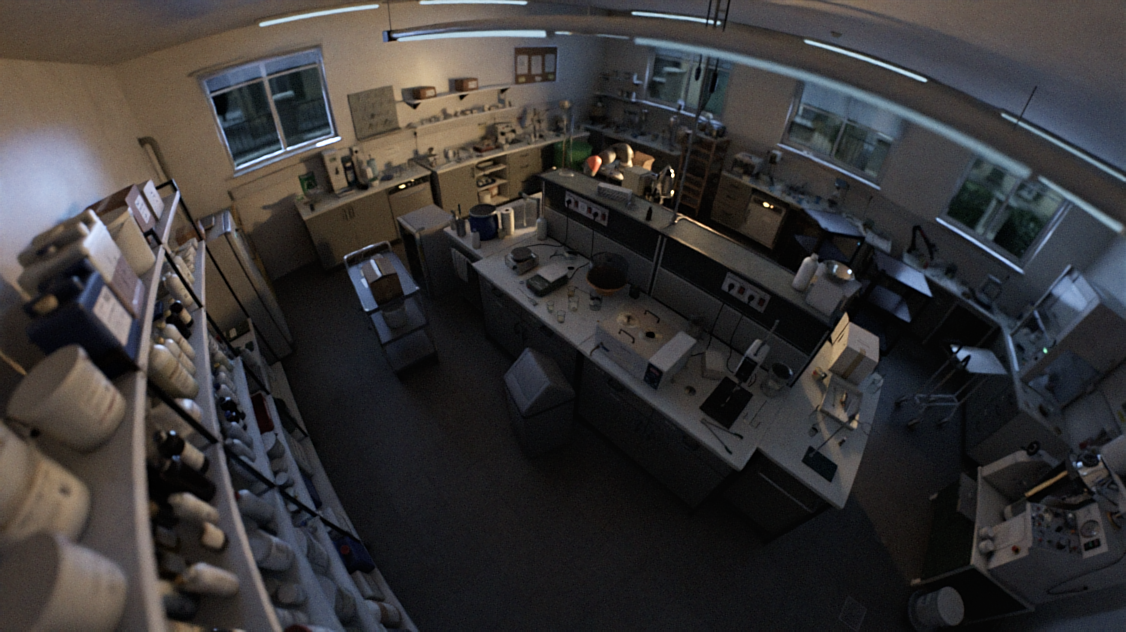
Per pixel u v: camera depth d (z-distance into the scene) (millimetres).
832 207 4318
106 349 593
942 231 3460
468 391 3063
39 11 397
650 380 1994
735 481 2182
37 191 698
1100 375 1569
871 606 1790
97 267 625
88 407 468
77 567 261
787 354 2037
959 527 1742
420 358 3067
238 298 2506
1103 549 788
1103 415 1422
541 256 2973
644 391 2064
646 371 2015
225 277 2232
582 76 5830
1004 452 2189
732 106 4857
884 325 3718
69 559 253
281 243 3882
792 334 1949
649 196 2729
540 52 4961
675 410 1978
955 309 3571
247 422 1460
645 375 2039
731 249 2122
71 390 427
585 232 2839
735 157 4837
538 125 5860
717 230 5395
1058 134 1693
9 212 547
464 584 1979
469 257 3189
